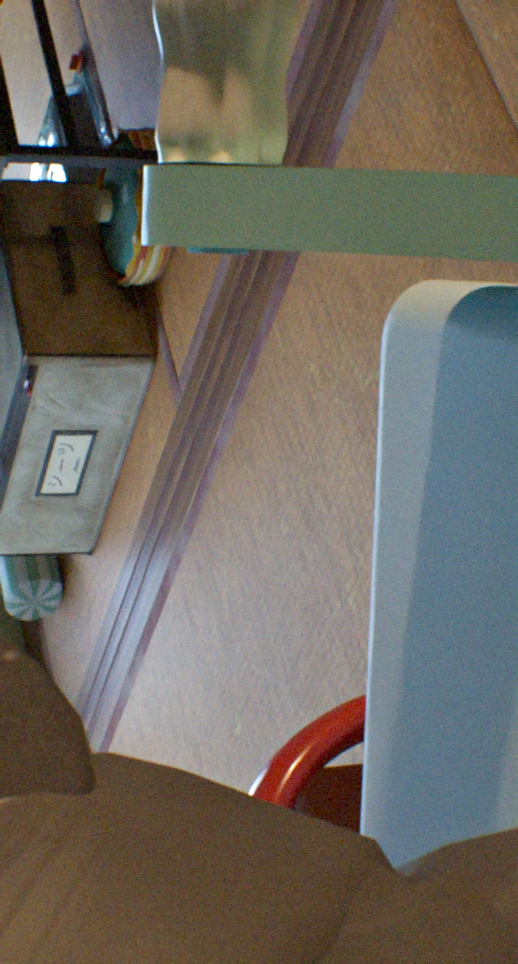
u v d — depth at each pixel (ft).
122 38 9.256
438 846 0.507
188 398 8.345
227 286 7.857
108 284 8.884
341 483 6.779
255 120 0.465
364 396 6.579
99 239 8.936
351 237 0.445
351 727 0.841
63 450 9.063
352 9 6.608
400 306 0.529
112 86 9.421
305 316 7.073
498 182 0.436
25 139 11.156
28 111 11.087
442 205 0.439
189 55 0.464
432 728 0.511
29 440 8.939
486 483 0.480
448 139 5.928
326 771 1.217
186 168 0.463
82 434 9.012
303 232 0.449
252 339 7.591
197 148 0.465
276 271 7.335
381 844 0.542
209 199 0.460
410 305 0.523
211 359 8.082
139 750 9.129
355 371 6.648
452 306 0.500
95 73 9.703
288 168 0.449
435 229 0.440
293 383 7.195
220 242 0.460
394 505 0.532
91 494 9.375
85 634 9.998
